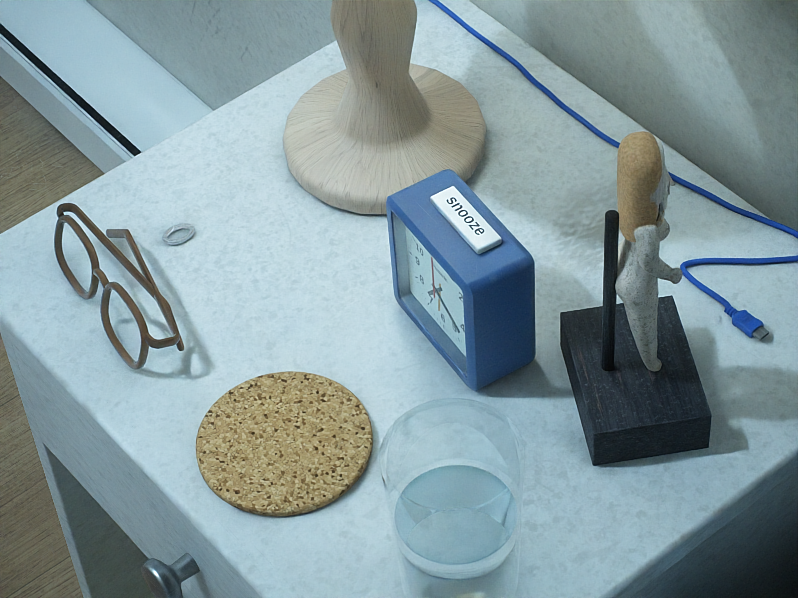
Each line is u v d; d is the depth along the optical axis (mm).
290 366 1181
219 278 1231
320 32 1645
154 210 1273
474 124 1283
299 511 1107
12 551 1814
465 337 1125
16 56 2069
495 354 1140
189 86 1934
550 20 1355
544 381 1163
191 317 1211
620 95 1335
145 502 1221
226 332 1201
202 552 1176
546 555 1083
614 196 1258
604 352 1116
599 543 1086
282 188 1279
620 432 1101
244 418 1149
